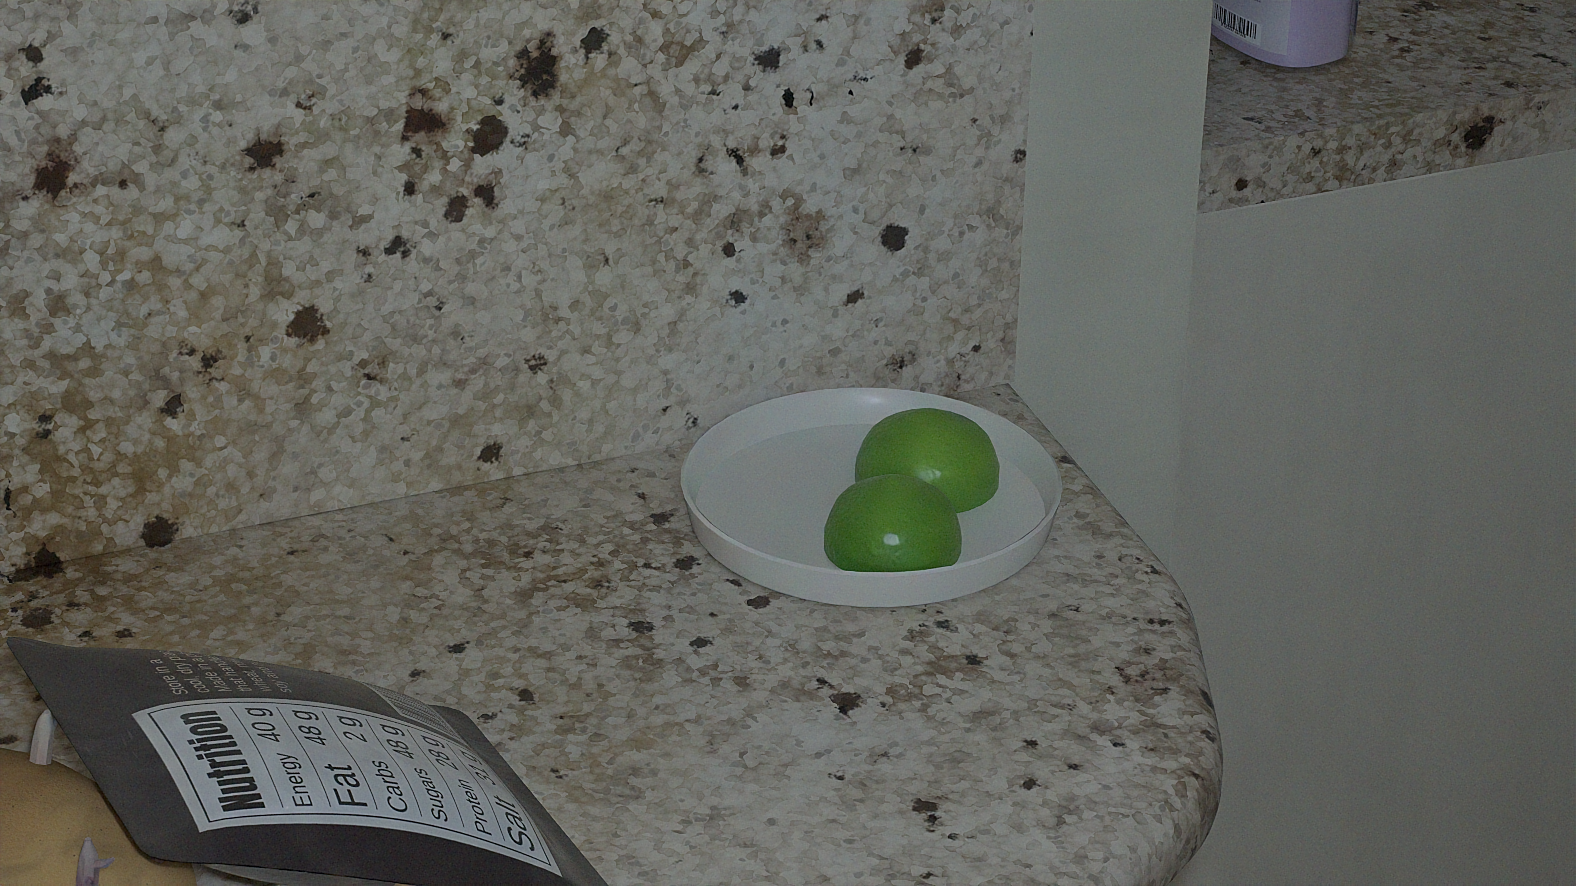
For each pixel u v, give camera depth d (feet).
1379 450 5.426
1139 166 4.437
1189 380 5.220
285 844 3.252
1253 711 5.569
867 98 4.159
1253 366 5.255
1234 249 5.143
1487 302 5.376
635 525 4.113
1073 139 4.380
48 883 3.273
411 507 4.141
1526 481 5.573
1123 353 4.560
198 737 3.323
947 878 3.528
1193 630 3.955
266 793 3.279
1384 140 5.160
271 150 3.893
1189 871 5.672
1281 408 5.312
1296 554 5.456
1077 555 4.071
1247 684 5.538
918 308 4.322
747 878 3.523
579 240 4.095
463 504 4.148
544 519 4.122
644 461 4.243
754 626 3.928
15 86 3.744
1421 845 5.851
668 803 3.632
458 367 4.109
